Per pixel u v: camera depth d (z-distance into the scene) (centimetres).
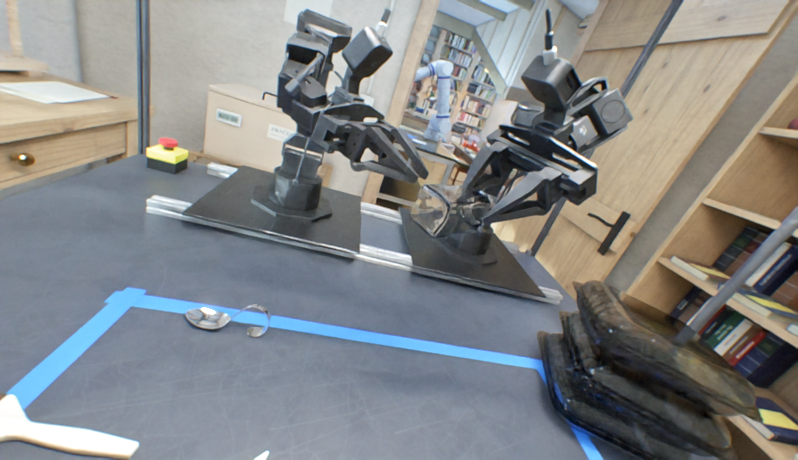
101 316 44.5
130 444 32.6
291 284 63.0
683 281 136.6
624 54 154.5
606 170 148.2
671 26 133.6
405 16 165.9
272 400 41.6
